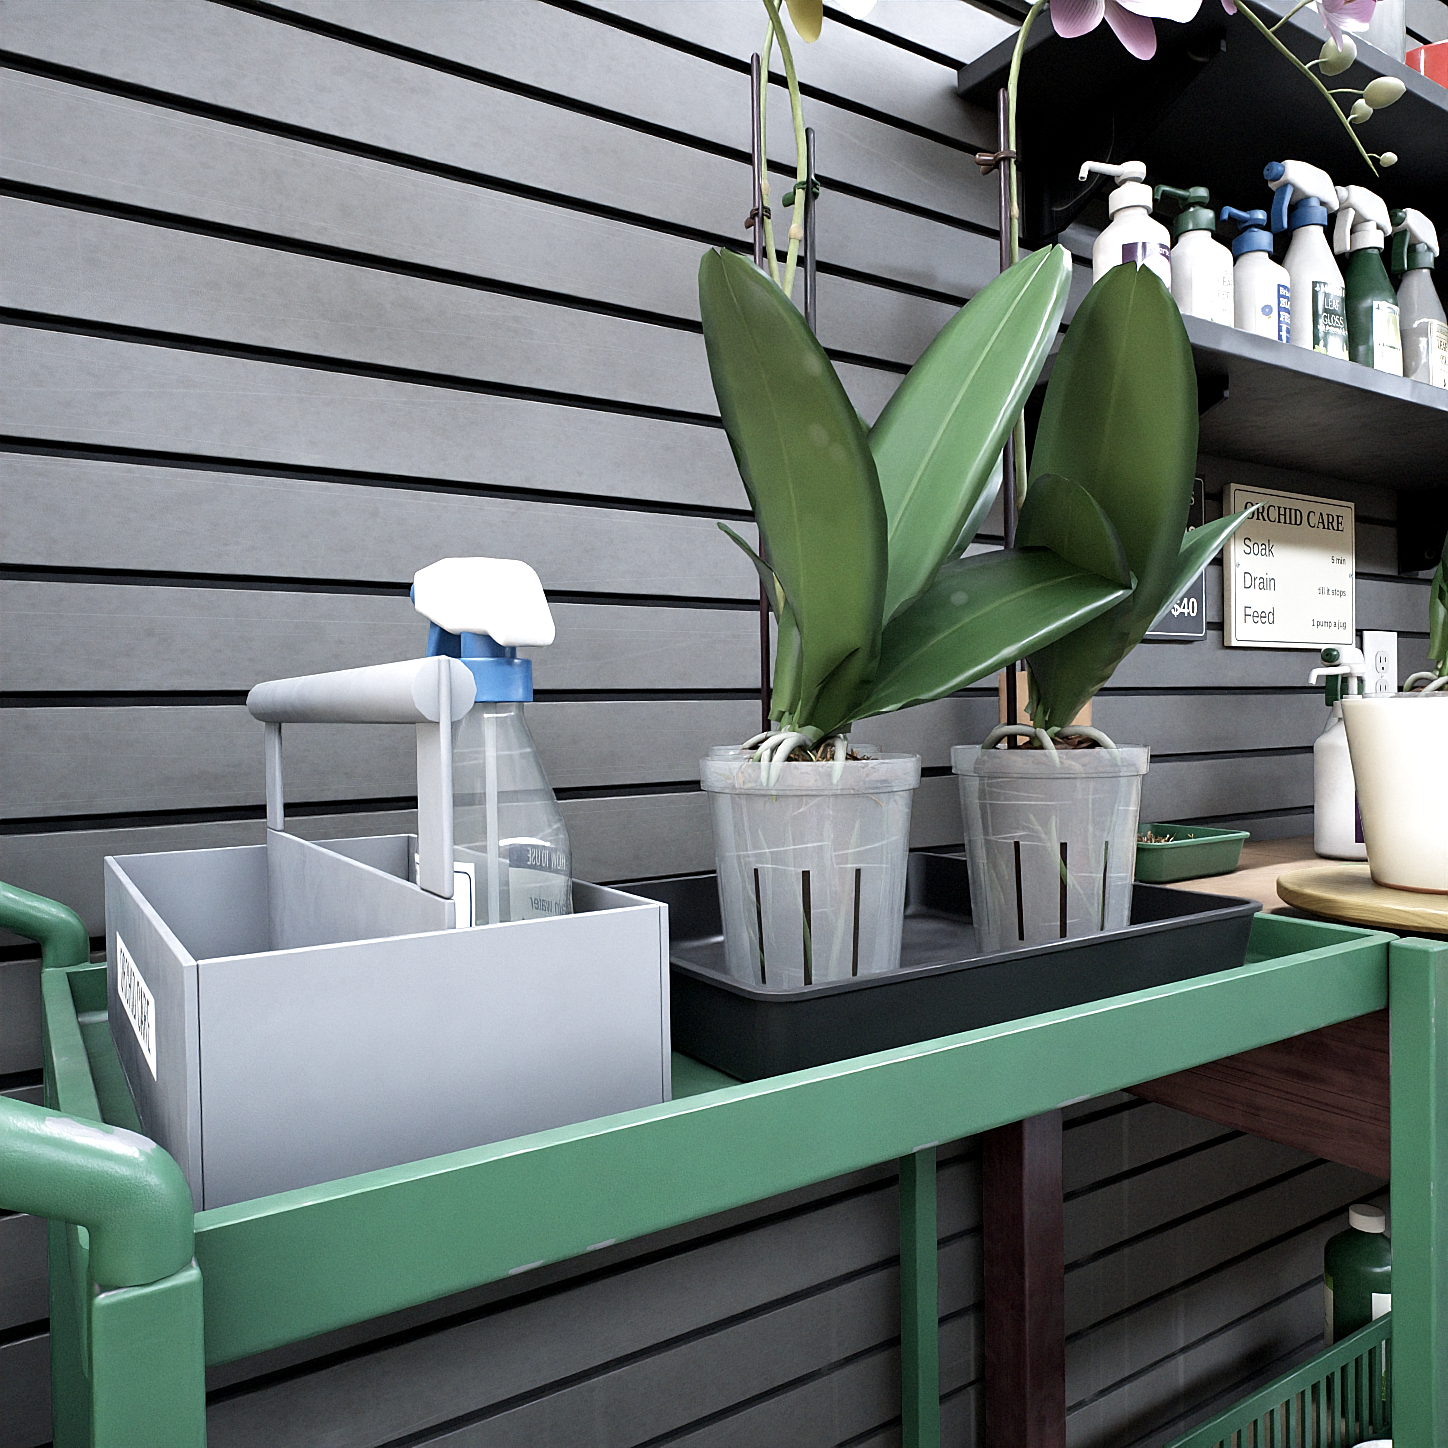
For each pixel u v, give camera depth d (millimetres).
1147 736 1242
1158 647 1251
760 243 749
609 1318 882
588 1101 411
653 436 899
